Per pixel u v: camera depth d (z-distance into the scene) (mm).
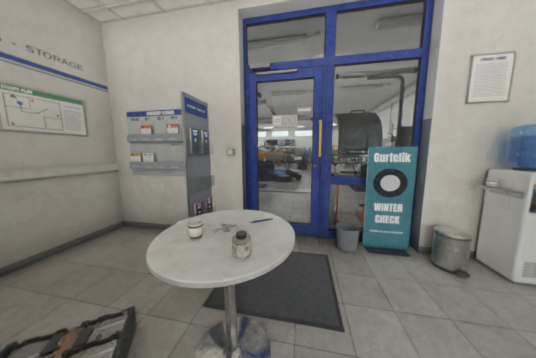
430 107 1717
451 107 1652
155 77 2191
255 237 797
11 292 1354
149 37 2141
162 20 2083
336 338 1014
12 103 1567
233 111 2055
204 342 985
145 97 2252
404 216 1839
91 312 1183
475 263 1683
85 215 2118
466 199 1720
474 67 1572
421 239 1841
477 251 1712
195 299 1284
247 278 557
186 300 1276
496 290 1358
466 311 1181
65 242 1944
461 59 1593
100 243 2073
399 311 1183
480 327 1074
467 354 932
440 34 1607
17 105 1594
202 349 949
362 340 1003
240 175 2137
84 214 2108
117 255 1832
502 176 1509
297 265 1655
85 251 1908
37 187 1732
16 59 1592
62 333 914
